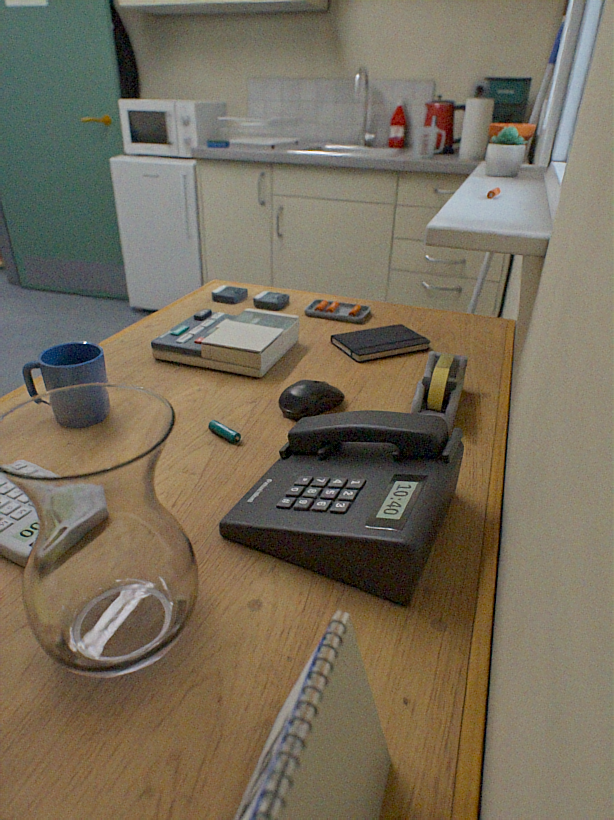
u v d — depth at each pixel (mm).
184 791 352
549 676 241
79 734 382
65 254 3402
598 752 162
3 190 3309
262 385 850
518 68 2533
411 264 2539
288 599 489
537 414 471
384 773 356
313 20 2726
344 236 2586
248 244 2773
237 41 2889
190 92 3095
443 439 566
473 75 2604
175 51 3020
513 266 2268
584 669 192
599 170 396
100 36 2740
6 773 359
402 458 578
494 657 432
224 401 803
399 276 2584
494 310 2507
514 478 553
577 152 581
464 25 2528
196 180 2752
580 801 169
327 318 1107
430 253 2487
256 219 2697
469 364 936
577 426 290
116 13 2938
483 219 801
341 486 548
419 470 548
